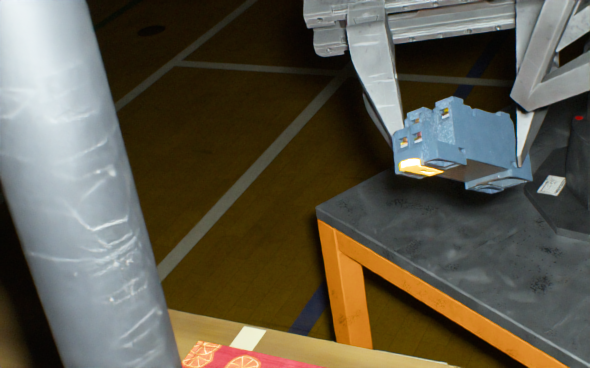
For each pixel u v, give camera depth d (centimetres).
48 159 19.2
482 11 49.8
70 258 20.4
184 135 316.3
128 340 21.7
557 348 79.1
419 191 103.4
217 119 323.2
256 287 236.5
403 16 52.4
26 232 20.4
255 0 422.8
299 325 221.0
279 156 293.9
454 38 353.2
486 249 92.4
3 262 264.2
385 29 46.4
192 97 342.1
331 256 105.4
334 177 277.7
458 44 347.9
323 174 280.2
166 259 253.2
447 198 101.3
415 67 336.0
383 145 290.1
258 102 330.1
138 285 21.5
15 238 274.5
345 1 49.1
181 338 68.8
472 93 311.7
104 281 20.8
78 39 18.7
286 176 282.4
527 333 81.7
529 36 44.7
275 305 229.0
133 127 327.6
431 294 92.0
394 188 104.7
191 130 318.8
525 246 91.9
